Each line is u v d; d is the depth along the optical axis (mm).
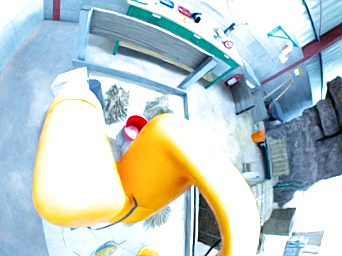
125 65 1642
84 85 144
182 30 1280
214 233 685
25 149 762
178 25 1223
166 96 761
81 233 338
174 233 528
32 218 577
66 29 1282
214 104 2357
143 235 459
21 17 518
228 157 2120
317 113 2333
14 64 763
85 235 343
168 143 89
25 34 808
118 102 554
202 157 80
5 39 452
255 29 1535
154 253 400
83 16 313
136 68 1719
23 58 853
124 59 1664
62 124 80
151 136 99
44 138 70
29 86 895
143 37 493
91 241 343
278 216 1900
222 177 72
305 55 1655
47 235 250
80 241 319
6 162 581
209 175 71
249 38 1747
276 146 2501
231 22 1533
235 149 2297
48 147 63
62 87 128
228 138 2272
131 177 103
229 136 2307
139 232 457
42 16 958
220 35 1606
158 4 1108
